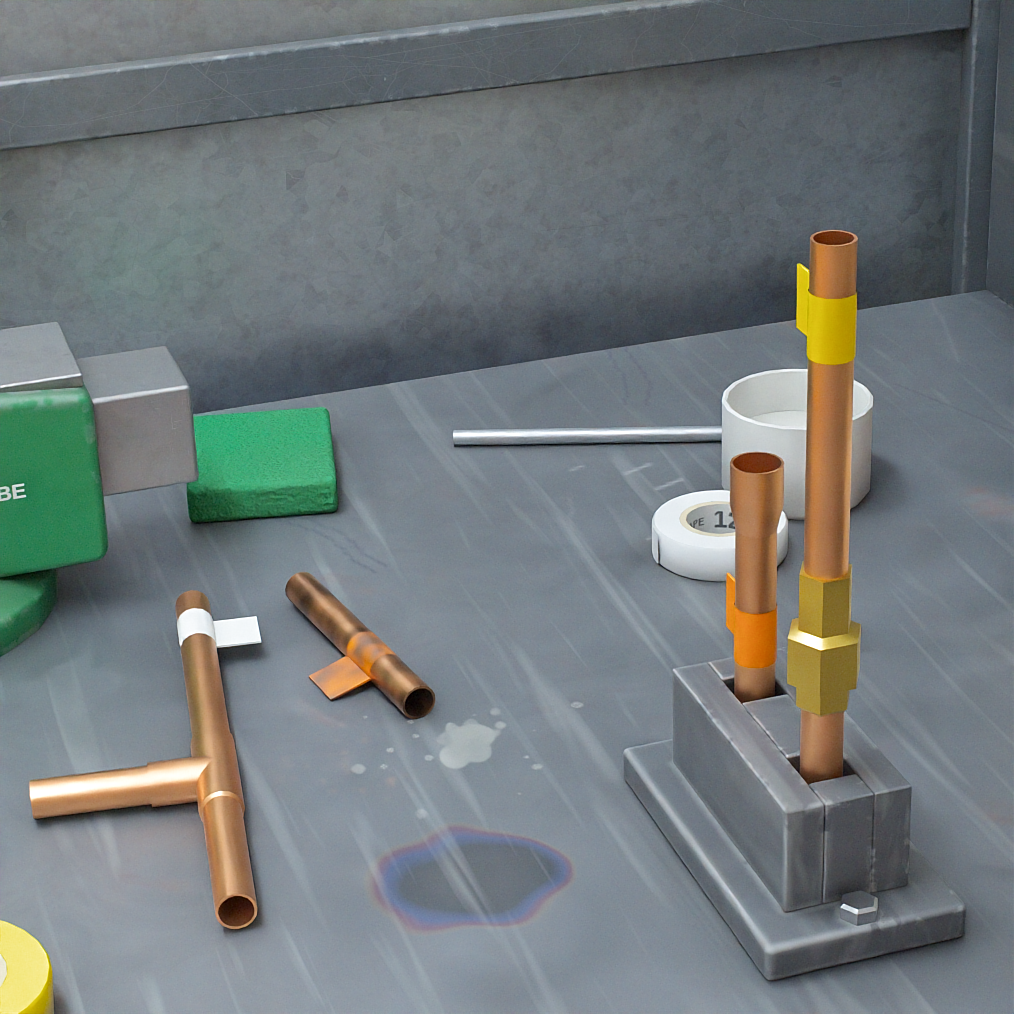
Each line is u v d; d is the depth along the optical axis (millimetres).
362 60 1113
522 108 1155
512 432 1081
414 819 825
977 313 1200
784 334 1185
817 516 717
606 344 1218
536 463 1066
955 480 1038
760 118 1194
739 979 743
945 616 935
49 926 778
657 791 813
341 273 1160
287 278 1153
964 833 807
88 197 1109
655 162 1187
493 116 1152
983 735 860
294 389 1176
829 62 1194
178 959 760
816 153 1211
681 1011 730
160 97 1091
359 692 900
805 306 712
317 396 1138
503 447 1082
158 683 910
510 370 1157
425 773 850
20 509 932
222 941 768
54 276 1118
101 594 973
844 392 700
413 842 813
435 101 1141
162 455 957
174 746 871
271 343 1163
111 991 747
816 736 747
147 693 904
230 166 1123
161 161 1112
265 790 844
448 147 1151
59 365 935
